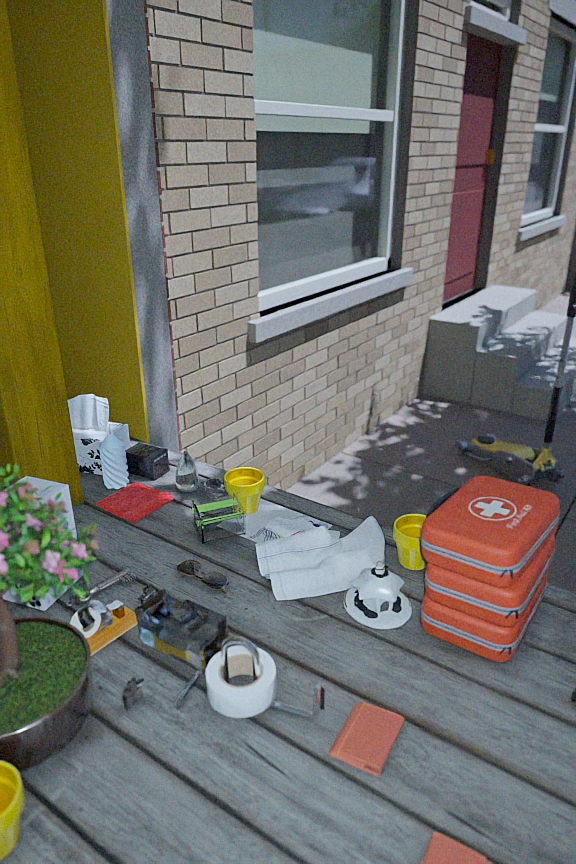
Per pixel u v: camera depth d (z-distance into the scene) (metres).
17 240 1.354
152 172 1.776
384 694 1.091
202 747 0.995
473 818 0.887
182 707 1.066
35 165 1.872
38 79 1.741
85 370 2.080
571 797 0.914
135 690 1.059
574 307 2.870
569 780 0.939
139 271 1.824
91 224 1.819
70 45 1.630
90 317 1.969
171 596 1.335
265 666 1.064
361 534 1.482
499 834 0.865
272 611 1.286
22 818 0.888
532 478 3.209
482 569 1.085
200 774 0.952
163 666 1.167
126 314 1.866
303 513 1.638
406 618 1.258
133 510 1.624
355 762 0.960
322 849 0.849
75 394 2.161
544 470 3.192
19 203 1.337
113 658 1.169
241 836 0.865
